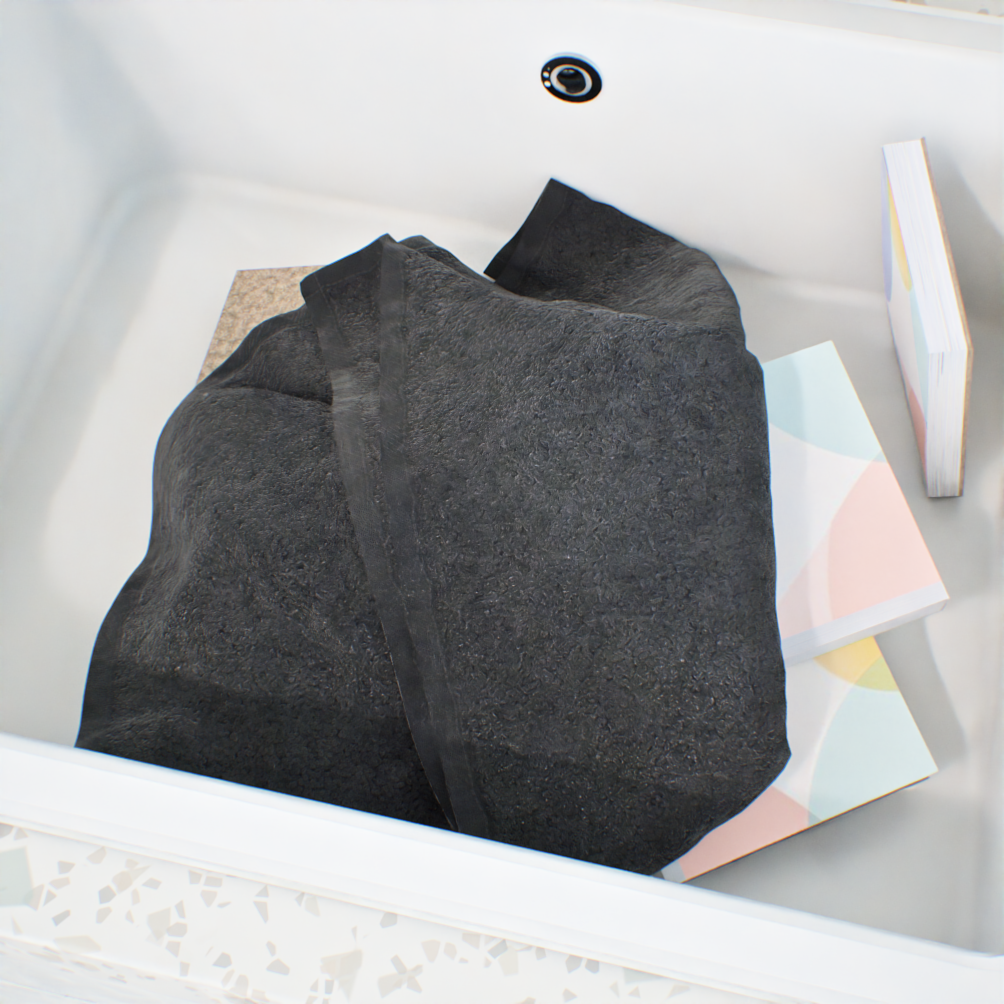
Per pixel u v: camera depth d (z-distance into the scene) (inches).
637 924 18.01
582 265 28.76
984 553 26.47
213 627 23.37
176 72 28.58
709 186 27.82
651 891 18.20
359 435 24.24
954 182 26.52
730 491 22.22
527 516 22.86
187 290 29.40
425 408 24.13
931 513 26.86
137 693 23.36
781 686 21.85
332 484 24.02
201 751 22.87
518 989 17.84
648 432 22.64
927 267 24.11
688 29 25.30
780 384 24.16
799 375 24.20
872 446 23.92
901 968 17.74
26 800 18.83
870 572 23.41
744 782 22.07
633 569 22.21
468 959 18.01
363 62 27.38
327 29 26.99
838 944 17.87
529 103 27.26
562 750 22.56
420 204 29.83
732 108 26.35
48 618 26.10
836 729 23.40
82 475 27.45
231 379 27.15
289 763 22.95
